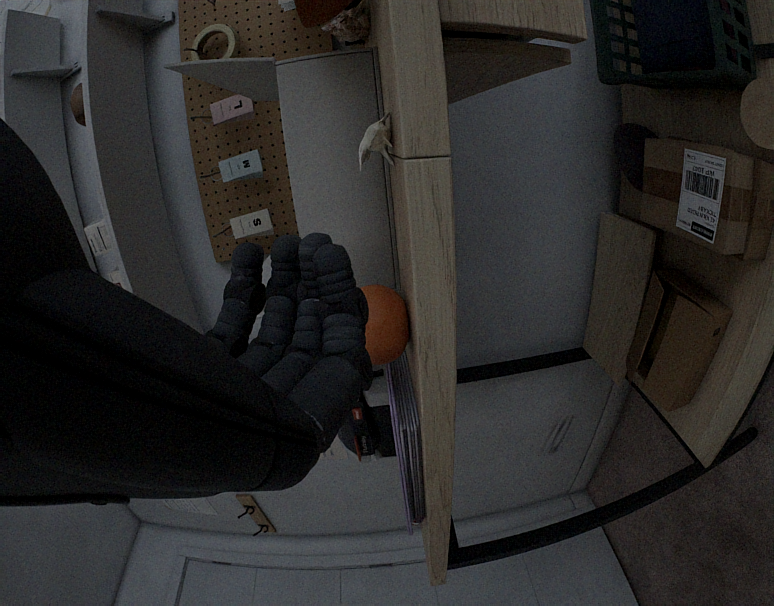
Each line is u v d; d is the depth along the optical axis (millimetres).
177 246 733
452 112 663
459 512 1362
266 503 1223
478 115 669
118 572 987
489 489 1295
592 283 887
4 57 243
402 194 199
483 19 149
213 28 470
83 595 695
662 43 369
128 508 1269
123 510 1224
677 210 410
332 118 251
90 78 352
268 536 1362
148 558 1139
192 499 1204
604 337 805
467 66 217
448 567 461
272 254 111
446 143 170
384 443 585
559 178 745
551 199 768
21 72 307
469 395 1024
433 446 273
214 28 470
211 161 640
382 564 1227
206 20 487
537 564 1131
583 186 757
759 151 300
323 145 261
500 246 814
